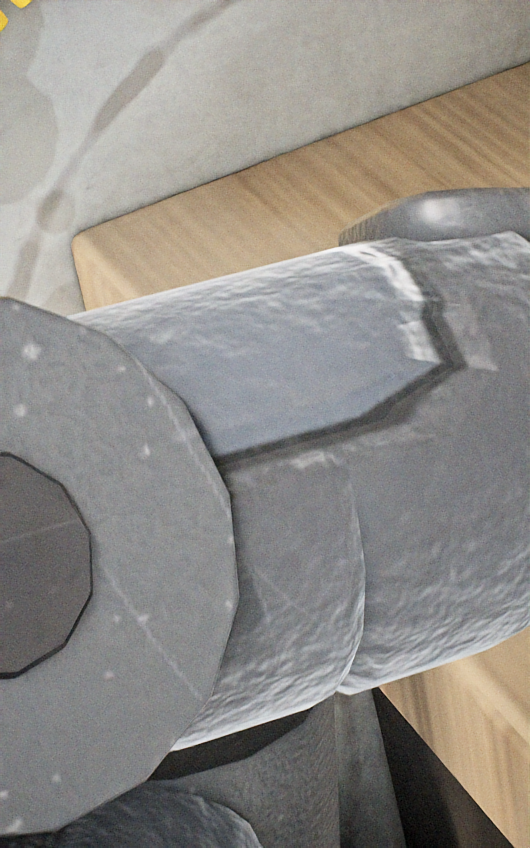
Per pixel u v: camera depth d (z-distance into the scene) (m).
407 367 0.092
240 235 0.287
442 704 0.227
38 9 0.281
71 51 0.285
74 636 0.085
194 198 0.296
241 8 0.292
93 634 0.085
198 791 0.104
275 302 0.093
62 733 0.085
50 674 0.085
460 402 0.092
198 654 0.086
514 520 0.093
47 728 0.084
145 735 0.086
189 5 0.289
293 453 0.089
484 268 0.095
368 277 0.094
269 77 0.298
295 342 0.092
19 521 0.085
